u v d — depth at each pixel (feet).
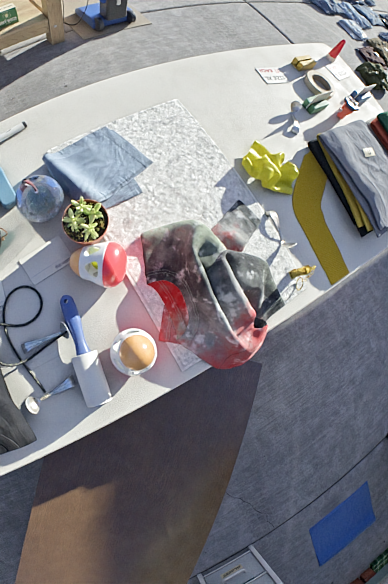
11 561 4.437
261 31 4.909
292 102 2.164
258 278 2.012
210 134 2.236
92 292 2.178
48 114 2.242
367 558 4.389
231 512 4.475
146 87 2.256
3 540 4.455
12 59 4.827
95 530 3.051
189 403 3.110
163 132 2.220
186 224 2.069
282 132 2.244
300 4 5.016
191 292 2.082
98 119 2.239
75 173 2.128
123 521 3.056
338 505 4.459
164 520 3.056
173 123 2.225
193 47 4.851
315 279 2.186
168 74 2.265
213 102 2.253
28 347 2.109
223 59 2.281
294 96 2.268
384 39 4.957
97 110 2.243
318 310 4.615
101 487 3.073
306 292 2.181
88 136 2.205
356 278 4.642
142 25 4.872
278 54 2.297
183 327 2.132
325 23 4.986
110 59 4.821
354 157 1.942
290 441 4.524
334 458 4.505
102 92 2.253
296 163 2.230
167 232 2.110
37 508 3.062
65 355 2.160
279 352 4.585
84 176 2.153
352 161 1.927
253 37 4.892
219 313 1.981
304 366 4.576
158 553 3.037
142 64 4.817
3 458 2.129
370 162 1.948
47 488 3.072
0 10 3.749
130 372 1.942
